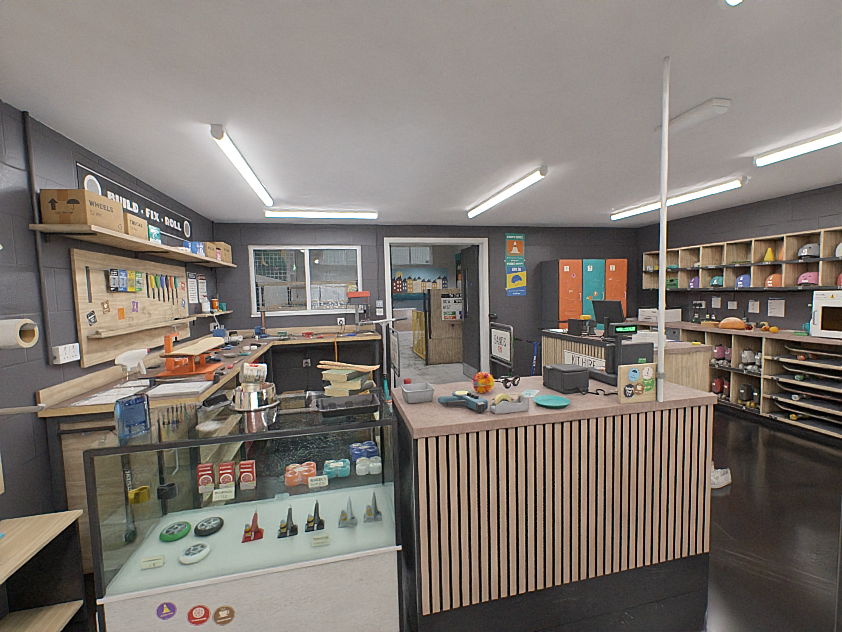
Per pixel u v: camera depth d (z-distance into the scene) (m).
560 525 1.504
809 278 3.505
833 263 3.395
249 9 1.165
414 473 1.366
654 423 1.579
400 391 1.832
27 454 1.694
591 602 1.574
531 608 1.511
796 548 1.951
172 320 3.179
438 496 1.392
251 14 1.186
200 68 1.459
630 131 2.170
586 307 5.168
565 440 1.485
